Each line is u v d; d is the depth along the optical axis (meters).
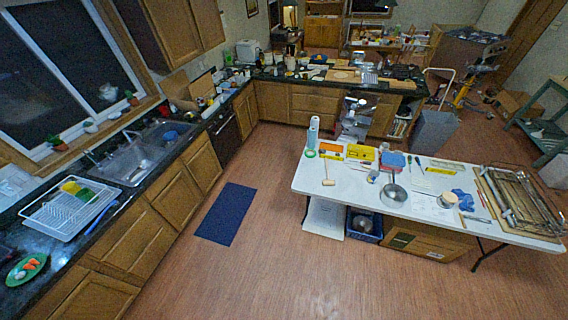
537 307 1.587
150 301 1.716
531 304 1.602
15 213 1.314
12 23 1.227
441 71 4.295
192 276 1.843
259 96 3.135
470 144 2.969
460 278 1.749
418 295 1.673
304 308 1.640
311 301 1.672
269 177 2.661
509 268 1.790
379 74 2.764
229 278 1.819
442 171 1.665
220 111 2.275
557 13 3.175
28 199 1.359
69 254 1.150
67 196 1.423
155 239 1.721
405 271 1.805
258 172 2.733
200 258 1.954
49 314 1.106
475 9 5.169
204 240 2.082
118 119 1.806
